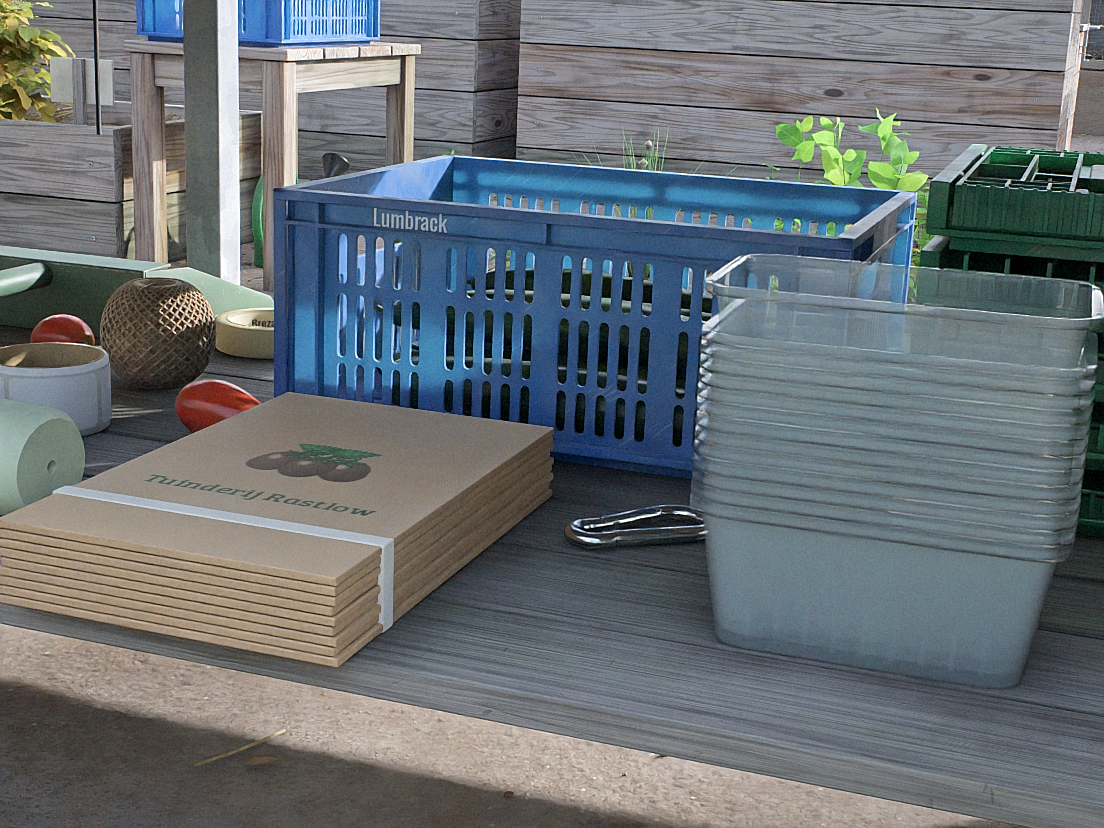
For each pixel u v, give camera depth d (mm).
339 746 1222
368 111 4564
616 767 1204
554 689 740
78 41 4835
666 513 979
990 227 951
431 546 847
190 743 1216
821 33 4091
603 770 1202
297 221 1111
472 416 1109
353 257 1112
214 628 770
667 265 1037
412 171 1295
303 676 774
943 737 708
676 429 1076
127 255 3089
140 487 858
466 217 1077
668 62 4242
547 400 1087
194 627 773
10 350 1143
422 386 1117
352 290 1118
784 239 998
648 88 4276
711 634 811
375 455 935
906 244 1235
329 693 1308
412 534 819
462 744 1230
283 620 755
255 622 763
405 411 1034
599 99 4328
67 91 3094
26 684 1305
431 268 1094
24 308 1433
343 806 1133
